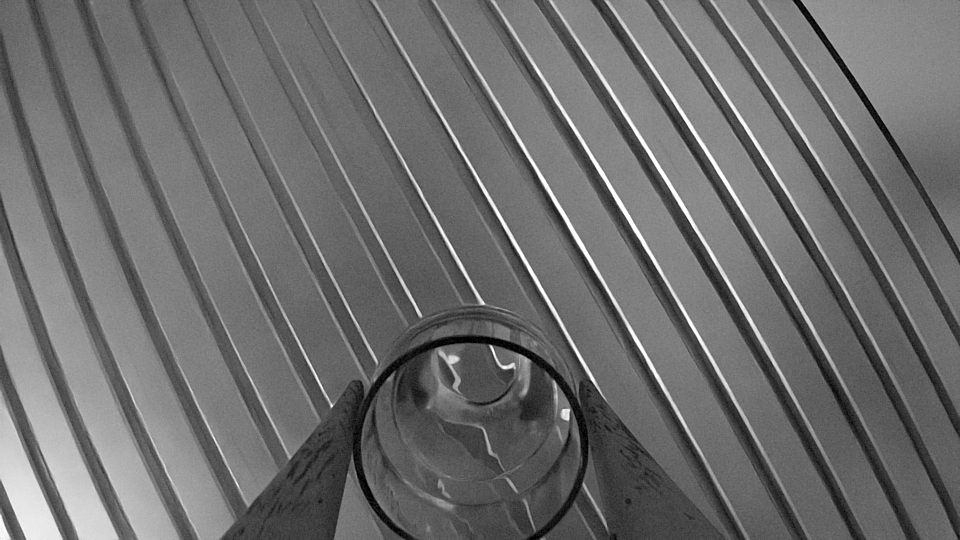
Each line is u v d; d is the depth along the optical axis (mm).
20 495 296
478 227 335
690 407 325
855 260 345
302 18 351
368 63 348
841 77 366
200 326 318
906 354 338
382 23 366
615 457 146
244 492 305
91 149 331
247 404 316
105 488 306
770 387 330
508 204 338
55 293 316
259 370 316
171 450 306
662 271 337
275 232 329
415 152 341
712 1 370
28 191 324
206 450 312
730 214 358
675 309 343
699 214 344
